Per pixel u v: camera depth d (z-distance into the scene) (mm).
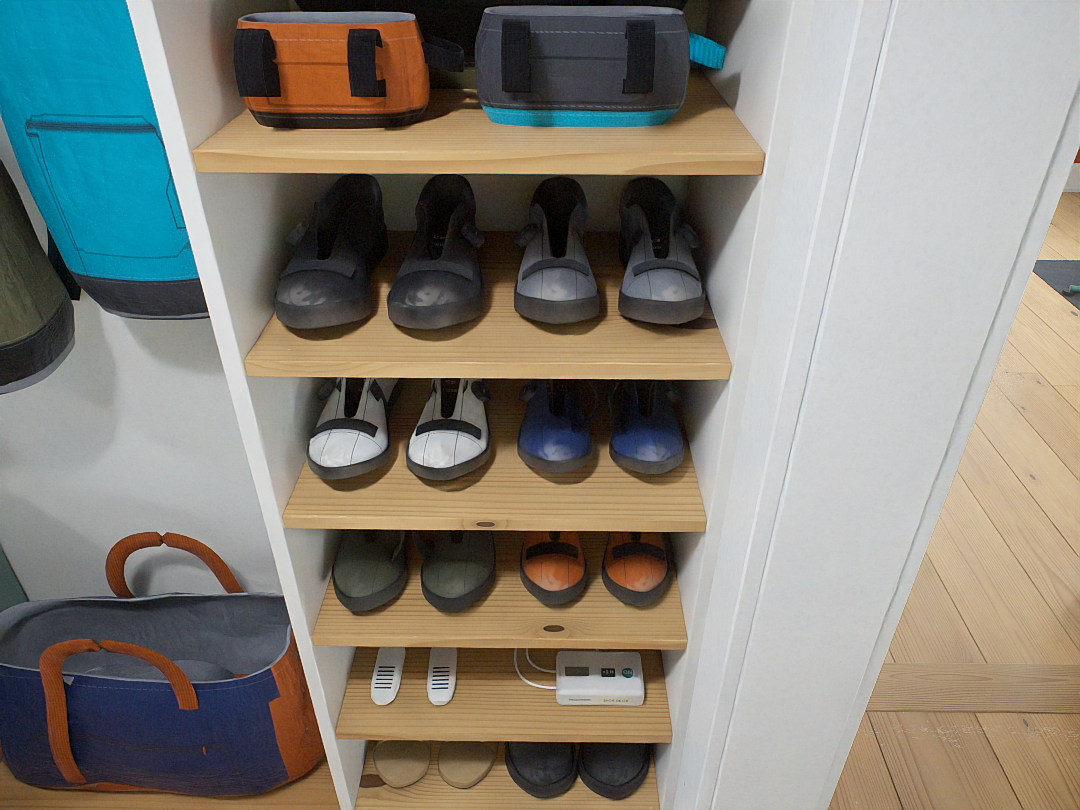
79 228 852
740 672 793
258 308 795
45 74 750
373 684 1130
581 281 782
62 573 1400
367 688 1149
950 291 548
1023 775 1770
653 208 959
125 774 1194
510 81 637
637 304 772
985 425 2893
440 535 1045
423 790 1228
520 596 1033
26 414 1206
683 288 764
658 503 885
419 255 814
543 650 1205
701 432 901
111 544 1359
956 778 1764
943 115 482
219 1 696
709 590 919
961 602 2190
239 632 1371
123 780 1219
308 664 1003
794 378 595
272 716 1156
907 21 453
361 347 776
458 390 947
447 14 776
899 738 1845
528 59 628
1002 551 2355
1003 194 509
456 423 913
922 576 2271
